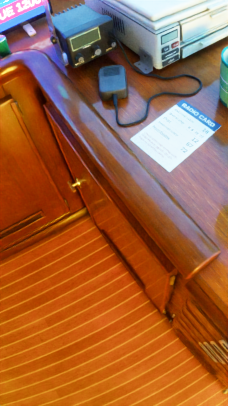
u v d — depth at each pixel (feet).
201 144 1.853
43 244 4.477
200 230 1.390
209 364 2.318
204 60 2.402
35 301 3.807
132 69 2.429
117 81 2.217
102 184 2.018
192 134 1.911
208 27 2.343
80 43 2.286
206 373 2.740
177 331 2.790
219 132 1.895
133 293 3.786
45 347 3.273
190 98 2.133
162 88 2.238
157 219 1.460
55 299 3.819
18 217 3.815
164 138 1.921
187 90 2.191
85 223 4.672
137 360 3.050
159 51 2.216
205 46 2.451
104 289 3.878
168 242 1.373
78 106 2.079
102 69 2.334
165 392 2.631
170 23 2.108
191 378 2.727
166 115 2.049
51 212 4.142
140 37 2.307
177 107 2.085
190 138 1.892
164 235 1.400
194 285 1.307
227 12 2.364
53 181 3.743
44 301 3.803
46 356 3.168
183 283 1.706
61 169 3.833
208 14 2.257
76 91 2.196
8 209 3.615
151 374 2.867
